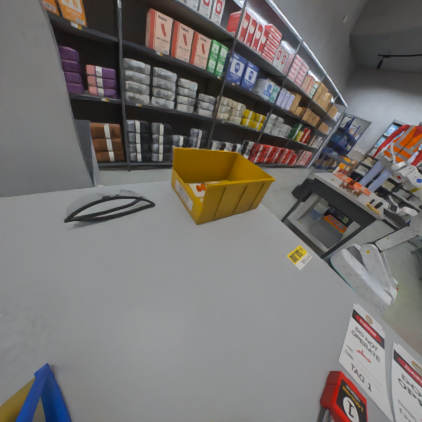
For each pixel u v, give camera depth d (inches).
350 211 46.18
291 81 84.93
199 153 13.32
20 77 7.11
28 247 6.28
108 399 3.72
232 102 79.57
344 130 202.69
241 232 11.96
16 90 7.35
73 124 10.76
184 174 14.06
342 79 135.46
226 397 4.56
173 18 49.83
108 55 48.61
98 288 6.18
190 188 14.45
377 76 122.63
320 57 101.79
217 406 4.30
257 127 99.05
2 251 5.67
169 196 12.85
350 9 84.02
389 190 127.60
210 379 4.91
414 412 5.26
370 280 38.48
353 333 7.56
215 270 8.70
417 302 56.39
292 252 11.80
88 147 23.89
